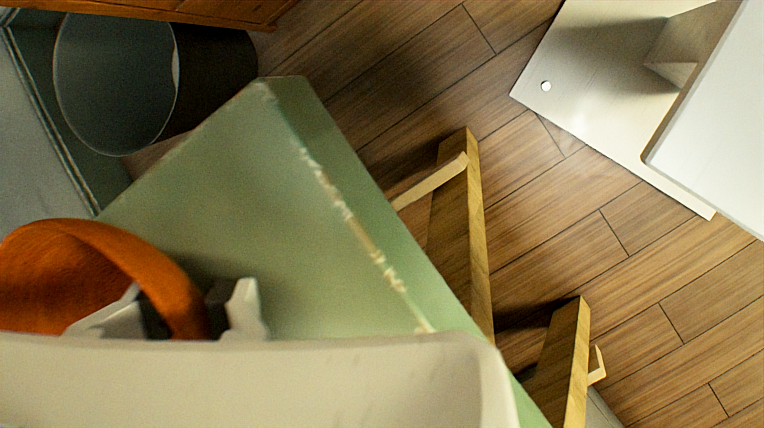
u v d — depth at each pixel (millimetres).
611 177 937
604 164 936
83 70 793
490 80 944
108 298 204
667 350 961
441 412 110
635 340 966
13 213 756
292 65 988
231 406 107
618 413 989
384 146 983
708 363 954
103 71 838
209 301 159
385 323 197
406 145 977
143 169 1061
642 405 981
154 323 158
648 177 916
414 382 119
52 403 97
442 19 942
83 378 107
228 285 169
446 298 226
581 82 912
